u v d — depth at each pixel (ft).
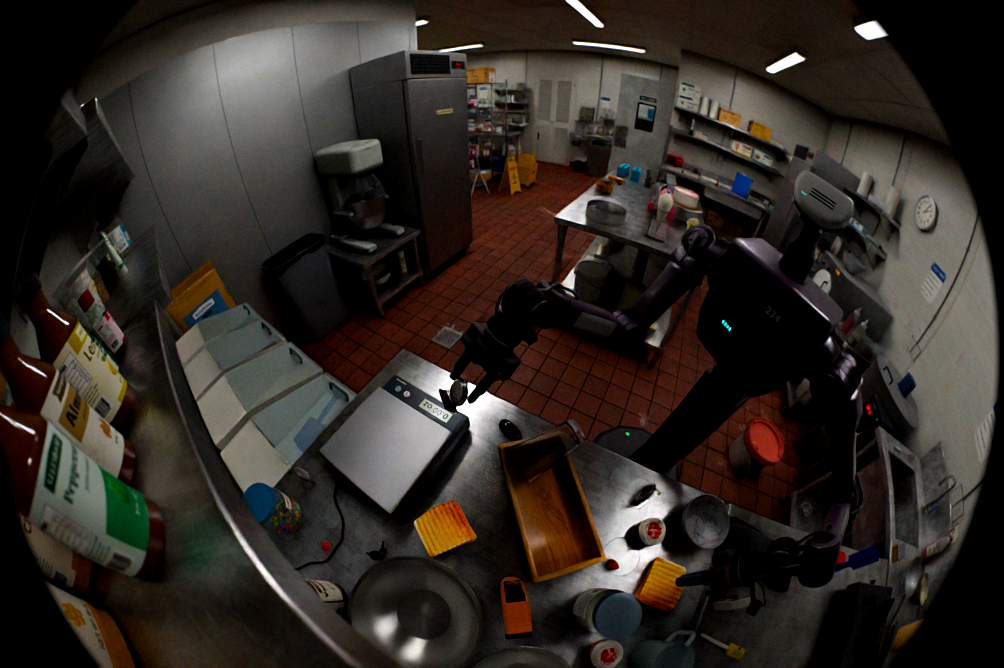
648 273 7.169
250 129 3.718
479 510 1.949
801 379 5.498
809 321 1.129
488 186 15.210
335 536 1.746
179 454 0.384
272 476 2.175
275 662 0.189
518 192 14.478
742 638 1.020
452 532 1.775
